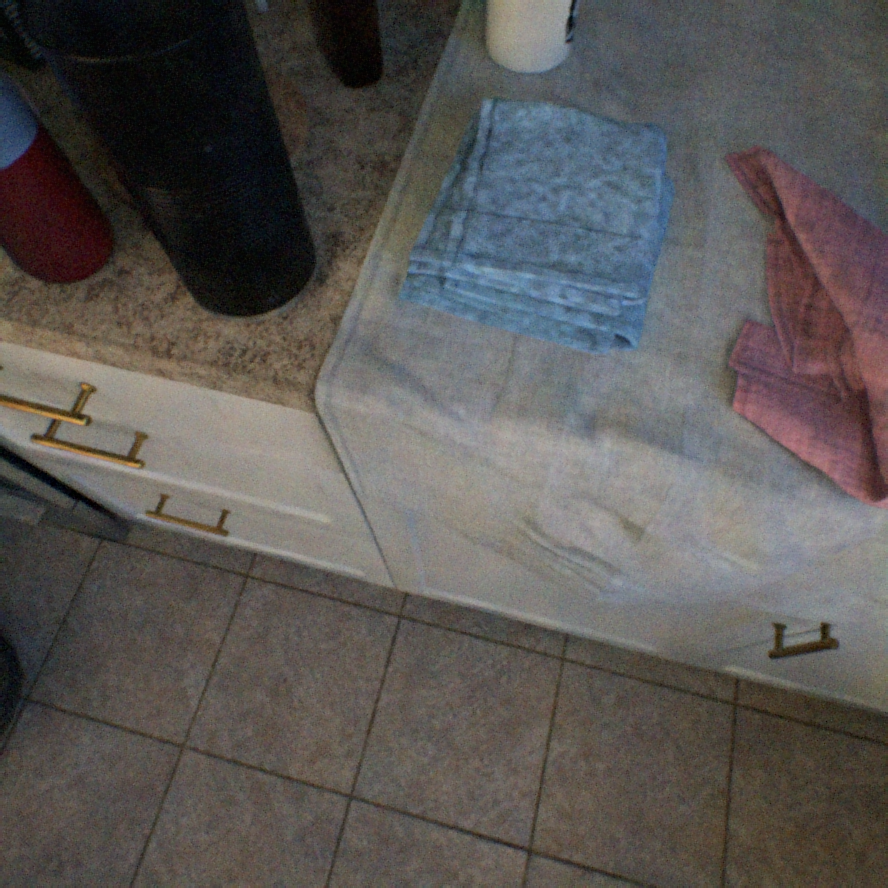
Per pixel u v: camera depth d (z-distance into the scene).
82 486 1.033
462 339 0.448
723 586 0.524
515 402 0.425
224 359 0.446
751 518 0.416
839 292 0.429
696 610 0.782
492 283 0.439
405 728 1.187
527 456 0.428
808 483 0.401
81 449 0.657
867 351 0.408
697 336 0.445
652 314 0.454
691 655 1.023
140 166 0.330
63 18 0.321
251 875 1.100
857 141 0.515
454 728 1.185
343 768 1.162
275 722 1.195
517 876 1.092
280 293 0.444
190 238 0.379
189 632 1.262
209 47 0.290
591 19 0.579
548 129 0.480
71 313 0.464
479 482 0.483
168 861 1.110
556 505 0.468
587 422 0.418
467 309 0.449
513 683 1.215
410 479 0.539
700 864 1.094
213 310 0.453
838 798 1.130
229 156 0.337
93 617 1.277
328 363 0.439
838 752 1.158
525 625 1.256
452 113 0.536
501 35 0.530
